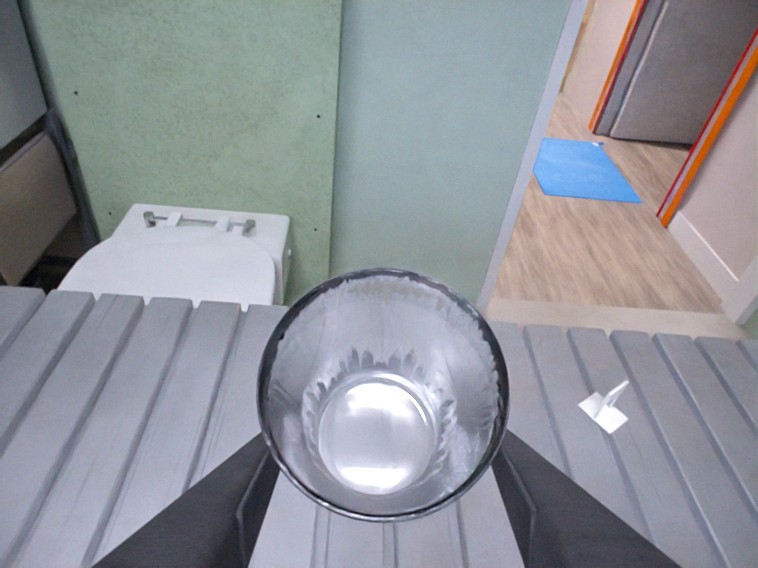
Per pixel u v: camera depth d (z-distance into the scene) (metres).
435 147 1.256
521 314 1.590
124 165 1.088
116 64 0.953
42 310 0.469
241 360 0.449
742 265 1.693
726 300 1.705
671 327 1.620
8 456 0.361
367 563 0.333
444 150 1.262
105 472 0.360
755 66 1.677
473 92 1.169
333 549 0.337
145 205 1.135
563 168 2.408
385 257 1.477
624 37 2.517
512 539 0.355
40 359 0.427
